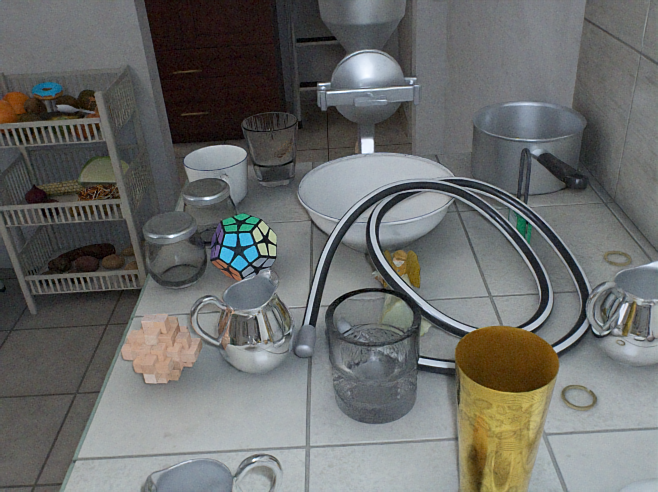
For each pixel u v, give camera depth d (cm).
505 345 45.9
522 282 74.1
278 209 93.0
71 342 215.1
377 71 87.4
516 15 133.3
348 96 86.8
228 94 342.0
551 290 70.1
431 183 75.0
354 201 88.9
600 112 91.5
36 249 235.5
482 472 44.9
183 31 325.1
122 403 61.2
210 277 78.8
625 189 85.0
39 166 236.3
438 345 65.6
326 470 53.1
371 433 56.2
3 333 221.6
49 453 174.5
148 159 232.0
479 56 168.9
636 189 81.8
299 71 377.7
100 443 57.1
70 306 232.9
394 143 343.8
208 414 59.3
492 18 153.1
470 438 44.0
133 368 65.4
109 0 207.3
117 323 222.5
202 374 64.0
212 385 62.6
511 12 136.9
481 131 91.7
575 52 102.3
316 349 66.2
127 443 56.9
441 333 67.2
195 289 76.8
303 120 381.8
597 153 93.5
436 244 82.2
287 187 99.0
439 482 51.5
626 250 78.4
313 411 58.9
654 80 75.6
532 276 75.0
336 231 71.4
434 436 55.5
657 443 53.5
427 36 214.5
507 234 75.7
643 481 48.7
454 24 200.3
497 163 91.6
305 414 58.6
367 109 90.0
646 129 78.3
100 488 53.0
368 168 89.6
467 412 42.9
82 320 225.2
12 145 197.6
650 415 56.1
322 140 353.4
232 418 58.7
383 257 66.2
